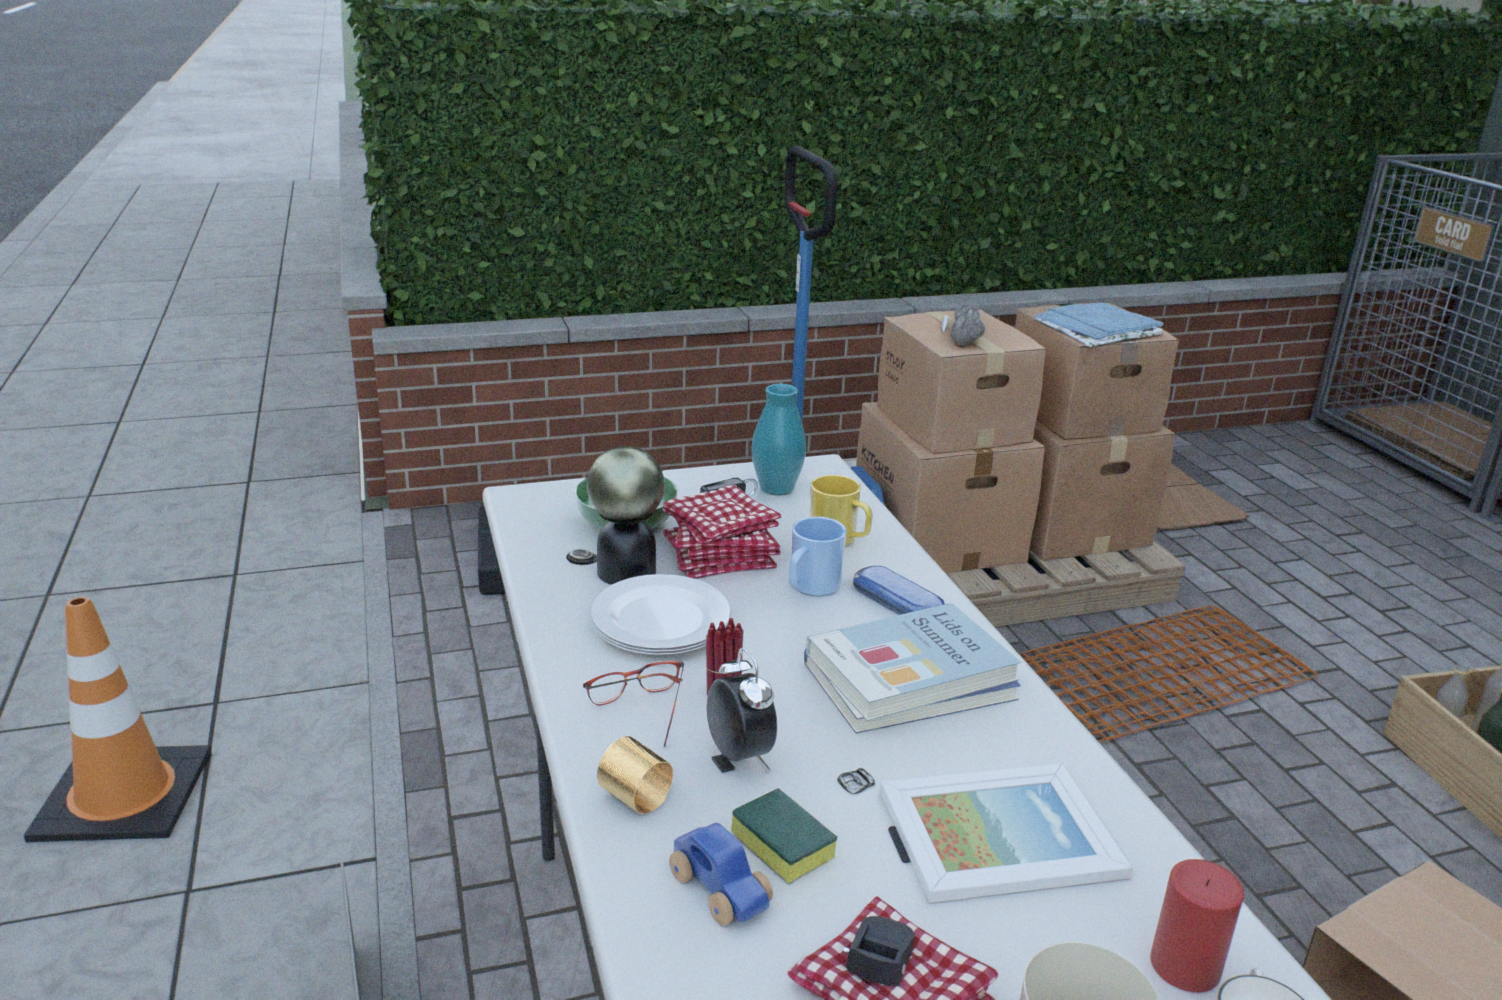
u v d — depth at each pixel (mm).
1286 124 4173
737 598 1812
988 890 1270
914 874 1300
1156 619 3215
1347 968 2153
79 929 2140
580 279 3667
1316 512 3860
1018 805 1391
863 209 3839
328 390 4529
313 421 4256
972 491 3081
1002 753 1495
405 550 3434
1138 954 1209
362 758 2593
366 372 3555
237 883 2256
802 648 1694
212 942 2124
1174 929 1154
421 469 3627
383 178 3375
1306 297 4335
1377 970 1925
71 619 2253
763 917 1237
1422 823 2518
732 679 1423
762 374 3827
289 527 3534
